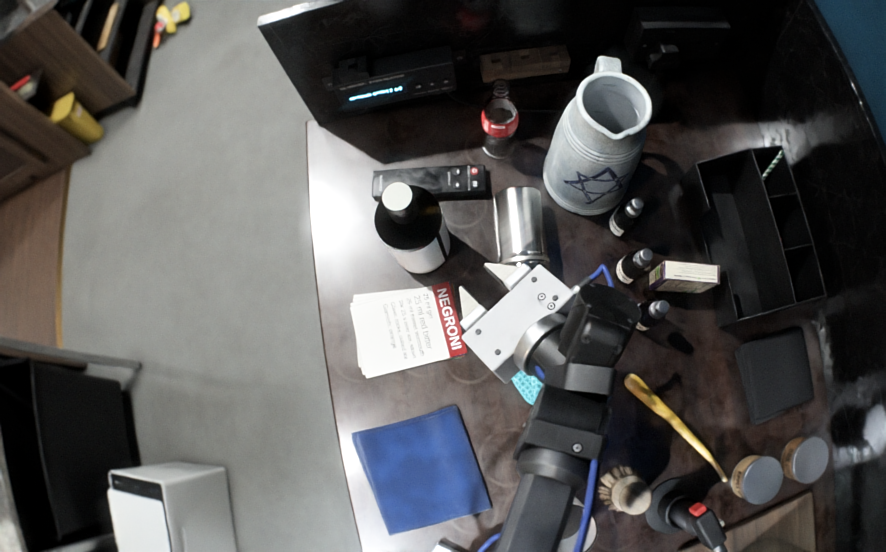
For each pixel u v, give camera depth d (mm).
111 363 1536
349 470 699
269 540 1600
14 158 1643
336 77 669
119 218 1891
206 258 1837
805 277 683
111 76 1727
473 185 765
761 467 637
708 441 696
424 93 731
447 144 804
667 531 663
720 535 521
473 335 514
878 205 524
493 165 794
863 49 483
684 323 735
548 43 712
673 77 827
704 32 642
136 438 1680
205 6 2143
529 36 689
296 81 683
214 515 1485
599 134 572
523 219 703
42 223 1908
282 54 614
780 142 743
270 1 2118
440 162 797
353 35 616
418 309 744
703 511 535
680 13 637
